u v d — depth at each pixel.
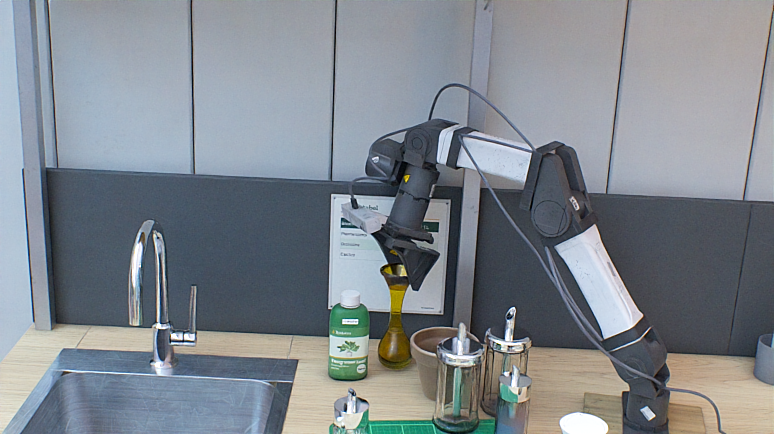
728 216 1.839
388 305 1.903
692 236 1.852
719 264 1.868
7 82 1.830
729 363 1.897
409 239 1.727
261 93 1.827
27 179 1.813
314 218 1.857
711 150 1.843
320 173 1.872
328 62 1.807
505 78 1.810
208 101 1.834
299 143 1.855
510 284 1.889
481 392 1.752
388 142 1.752
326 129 1.845
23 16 1.722
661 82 1.806
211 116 1.842
